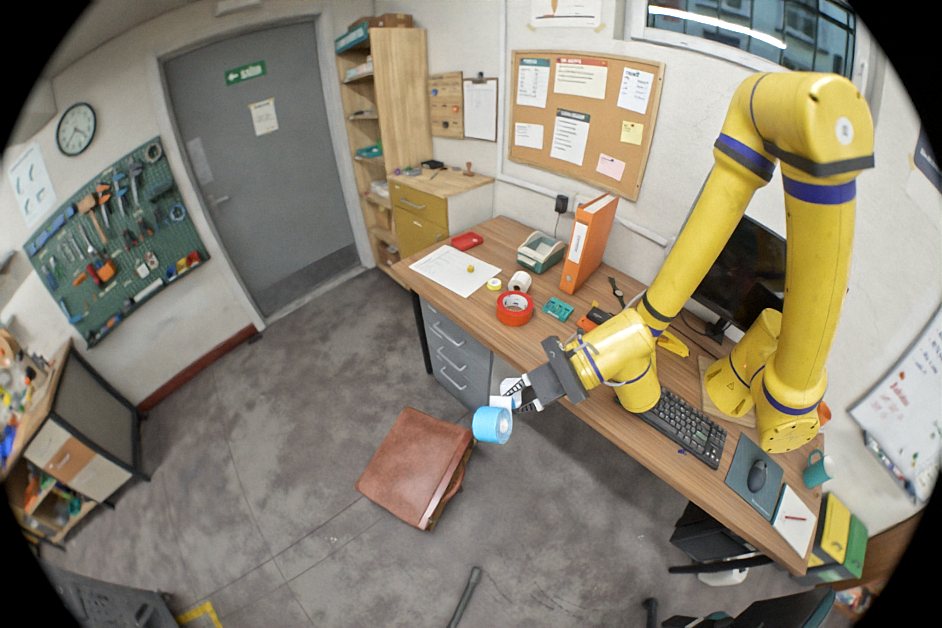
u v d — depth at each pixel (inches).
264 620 23.60
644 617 25.30
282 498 41.91
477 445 52.02
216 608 21.74
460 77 42.55
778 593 16.94
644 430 23.91
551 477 46.84
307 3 32.37
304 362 65.80
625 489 43.50
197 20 18.54
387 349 68.98
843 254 5.76
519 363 30.36
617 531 38.07
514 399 24.10
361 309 79.31
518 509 42.99
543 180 45.55
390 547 37.96
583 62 27.60
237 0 20.86
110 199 25.19
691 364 29.04
